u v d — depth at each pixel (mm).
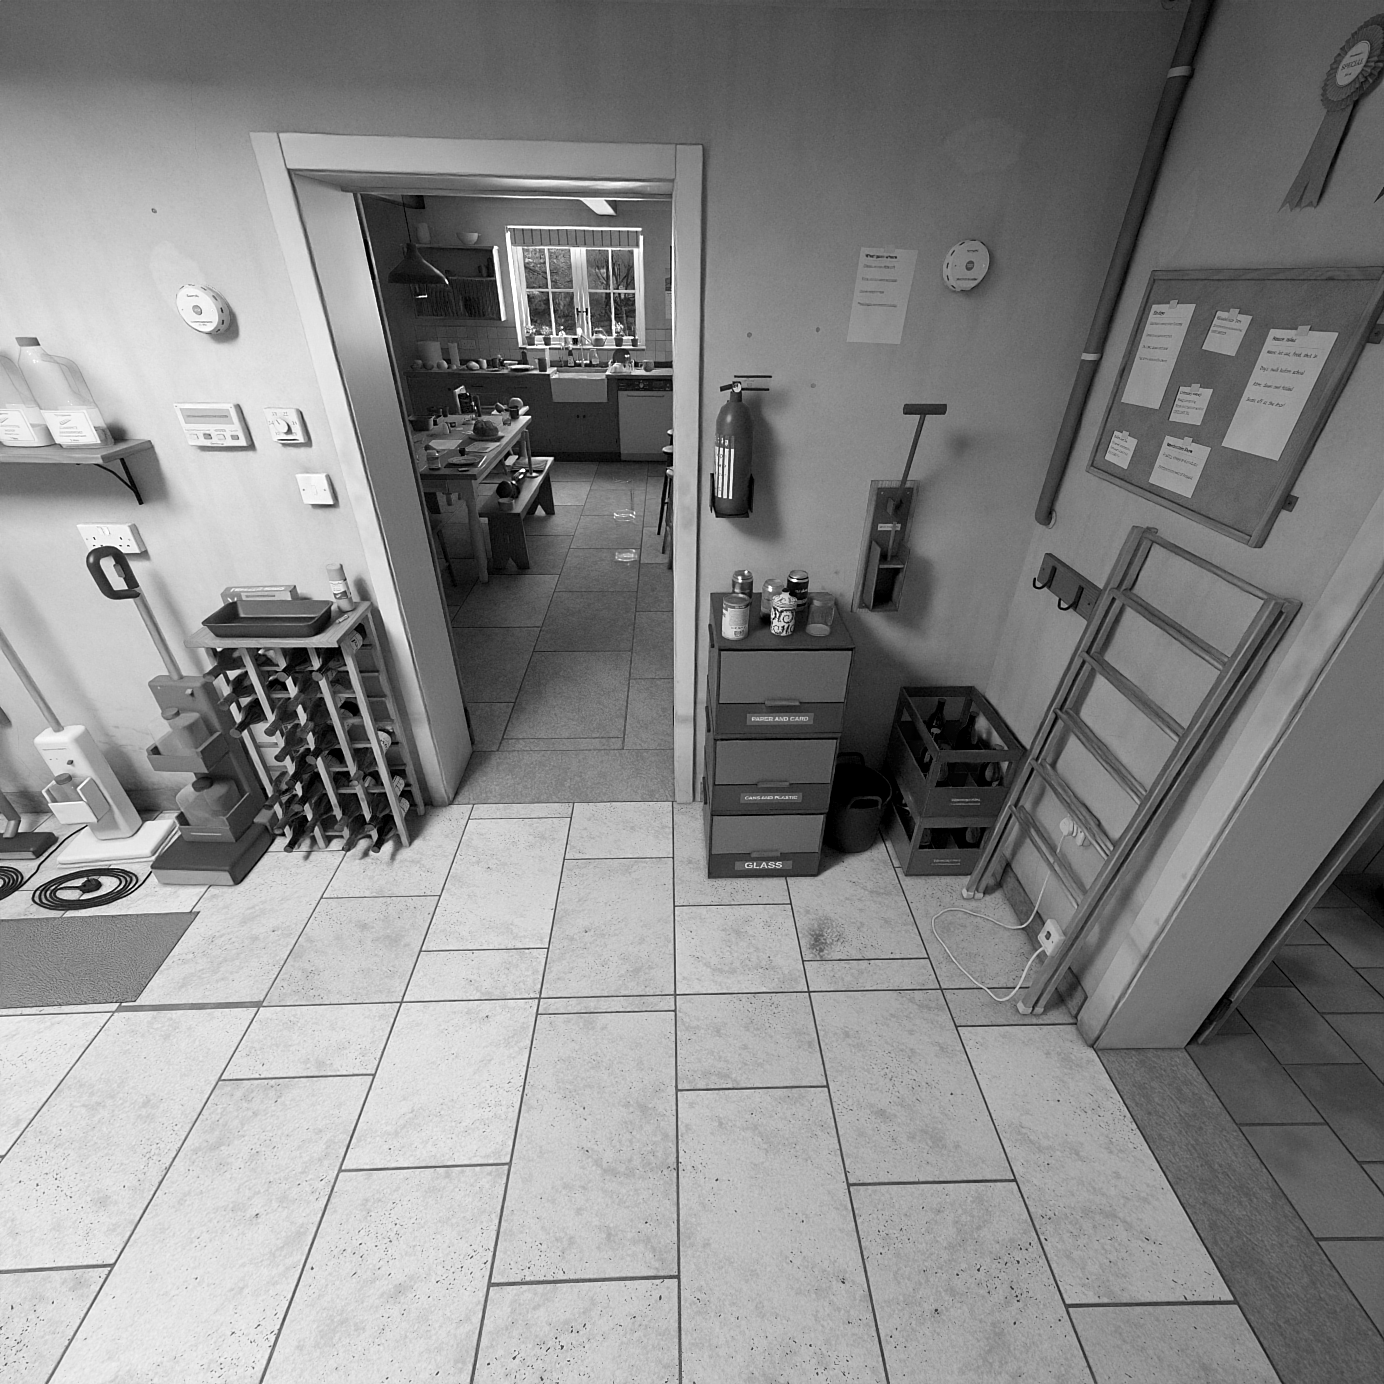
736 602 1835
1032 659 2135
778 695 1931
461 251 6881
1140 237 1650
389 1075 1762
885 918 2207
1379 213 1109
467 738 2876
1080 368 1802
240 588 2057
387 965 2038
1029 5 1478
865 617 2269
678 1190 1552
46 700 2341
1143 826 1531
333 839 2486
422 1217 1502
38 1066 1781
